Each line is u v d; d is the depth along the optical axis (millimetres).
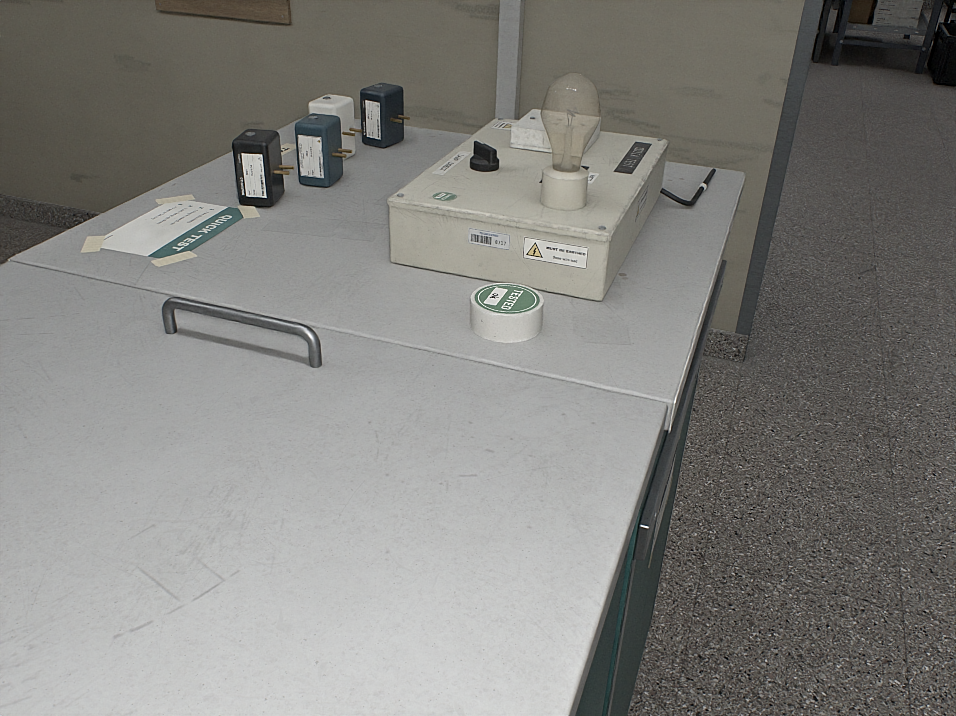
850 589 1794
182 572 493
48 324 737
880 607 1753
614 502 557
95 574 490
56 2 2841
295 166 1113
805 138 4660
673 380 688
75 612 466
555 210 811
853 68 6252
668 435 846
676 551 1876
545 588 491
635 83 2315
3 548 506
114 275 823
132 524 526
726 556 1867
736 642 1664
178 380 667
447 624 466
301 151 1025
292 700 422
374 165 1125
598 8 2257
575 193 806
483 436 616
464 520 538
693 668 1608
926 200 3864
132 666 437
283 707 419
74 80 2968
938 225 3603
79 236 900
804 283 3074
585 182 809
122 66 2870
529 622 469
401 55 2509
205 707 417
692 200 1025
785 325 2795
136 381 664
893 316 2872
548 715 419
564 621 470
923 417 2356
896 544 1916
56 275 819
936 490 2084
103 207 3201
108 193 3159
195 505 543
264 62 2677
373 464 584
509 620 470
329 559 506
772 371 2543
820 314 2869
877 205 3790
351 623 465
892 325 2817
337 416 632
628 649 1008
